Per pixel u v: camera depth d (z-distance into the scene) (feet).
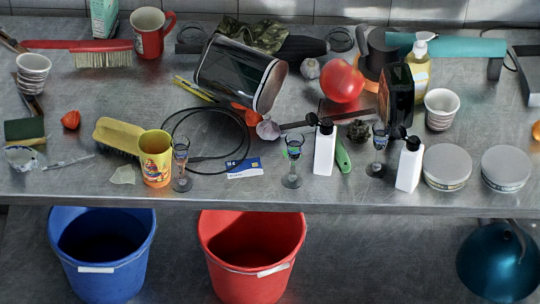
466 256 12.185
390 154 10.472
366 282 12.255
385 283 12.253
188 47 10.987
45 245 12.435
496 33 11.399
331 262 12.393
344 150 10.385
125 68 11.011
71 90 10.833
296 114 10.724
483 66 11.135
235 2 11.373
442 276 12.321
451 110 10.679
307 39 11.012
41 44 10.840
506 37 11.370
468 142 10.575
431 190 10.243
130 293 11.957
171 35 11.280
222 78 10.413
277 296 11.990
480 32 11.369
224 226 12.128
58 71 10.969
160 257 12.379
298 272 12.308
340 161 10.318
